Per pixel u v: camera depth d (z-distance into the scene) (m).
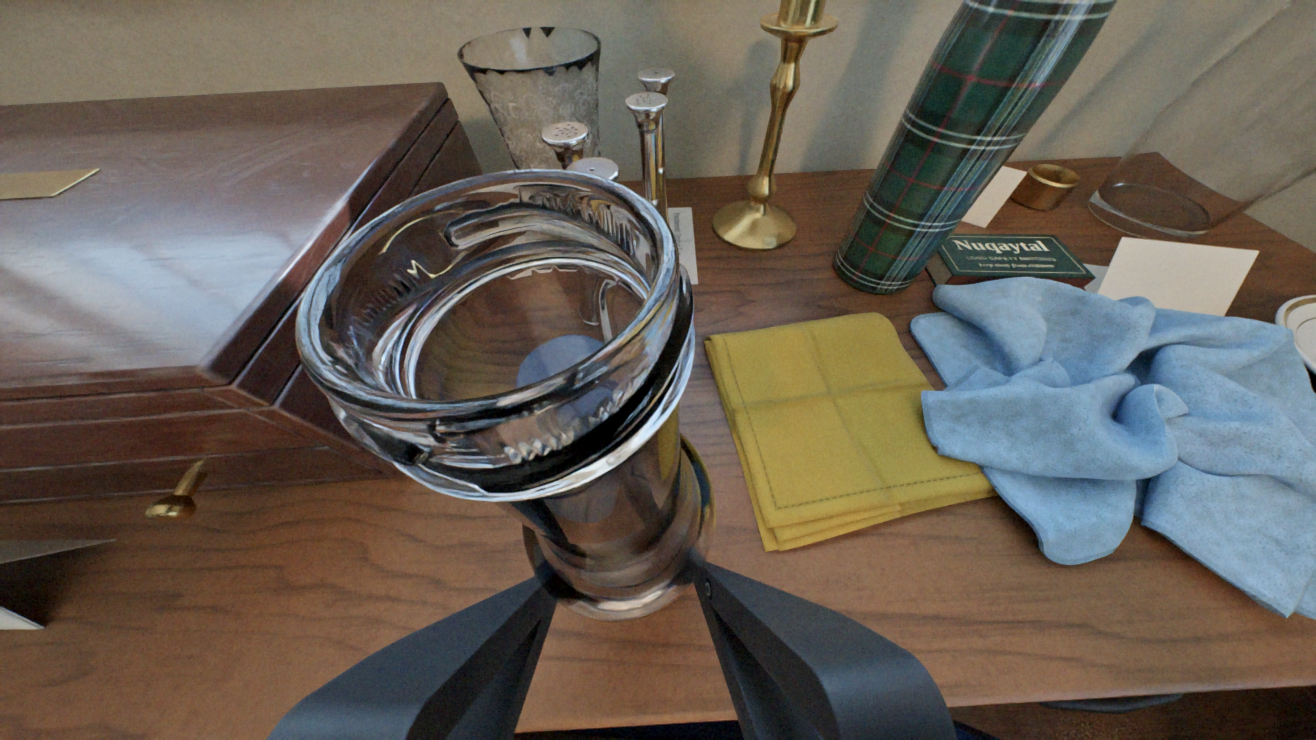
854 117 0.397
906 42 0.345
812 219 0.368
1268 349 0.213
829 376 0.249
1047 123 0.412
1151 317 0.219
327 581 0.188
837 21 0.231
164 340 0.124
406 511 0.208
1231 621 0.169
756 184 0.321
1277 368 0.227
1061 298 0.247
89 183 0.194
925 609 0.175
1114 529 0.180
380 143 0.214
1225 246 0.327
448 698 0.058
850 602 0.177
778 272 0.322
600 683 0.162
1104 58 0.363
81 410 0.131
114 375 0.117
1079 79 0.377
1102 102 0.397
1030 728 0.744
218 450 0.166
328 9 0.308
